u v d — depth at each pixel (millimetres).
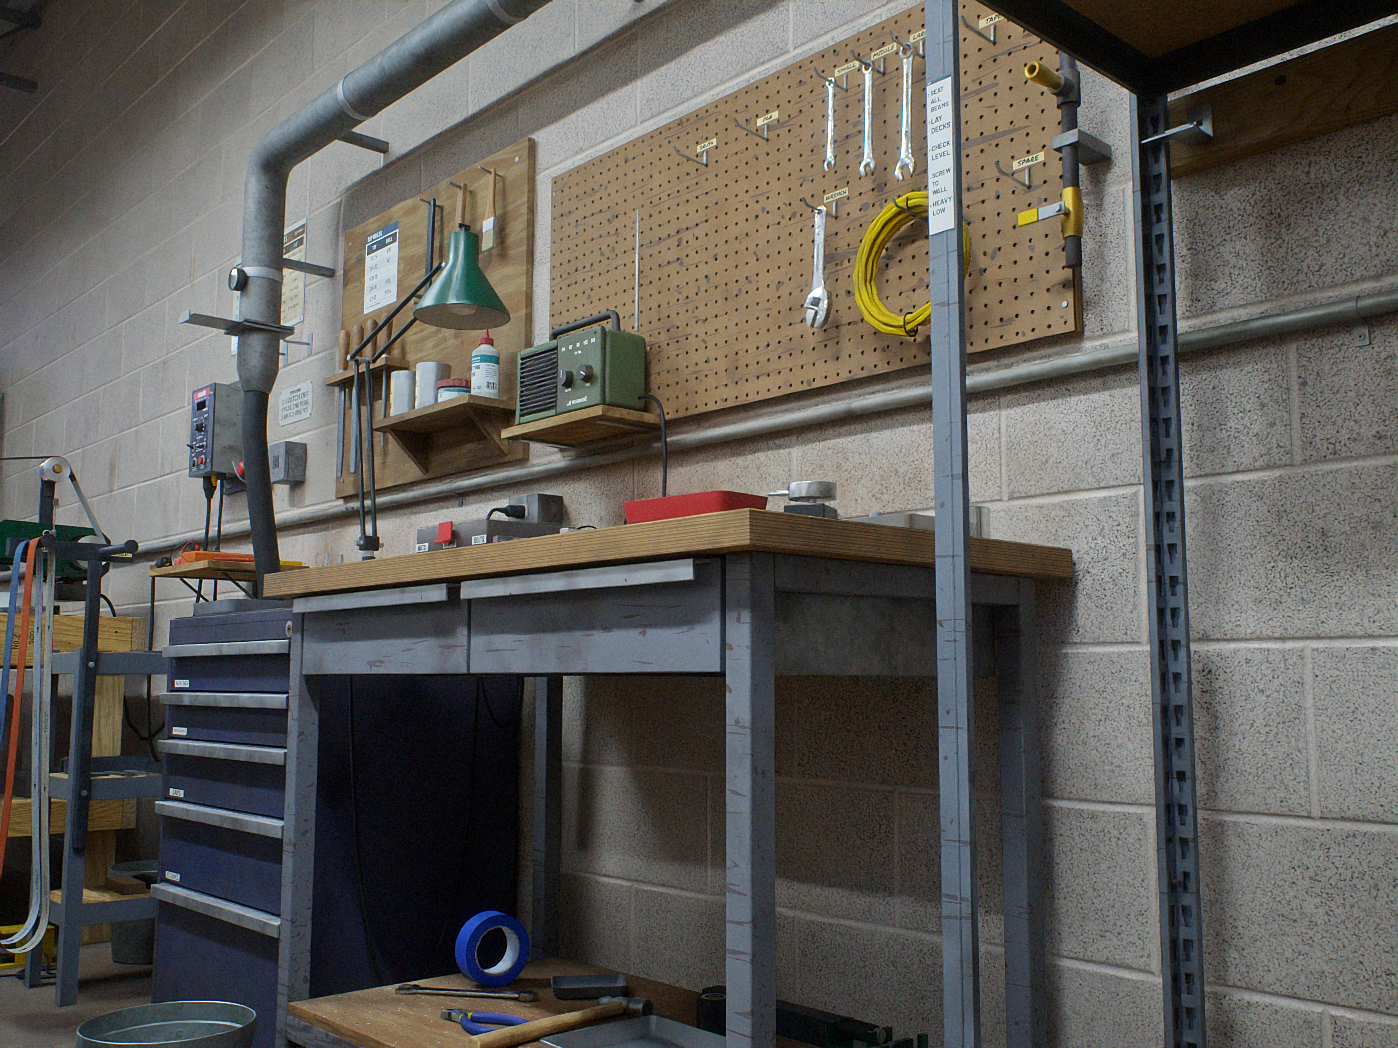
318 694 2140
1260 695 1541
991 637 1719
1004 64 1859
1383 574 1451
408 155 3185
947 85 1311
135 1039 1960
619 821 2392
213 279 4044
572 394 2350
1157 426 1576
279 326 3263
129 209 4683
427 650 1834
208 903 2513
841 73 2094
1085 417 1745
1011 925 1669
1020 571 1646
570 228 2615
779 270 2163
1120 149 1738
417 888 2440
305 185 3607
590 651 1560
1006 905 1677
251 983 2406
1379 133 1492
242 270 3252
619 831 2390
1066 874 1710
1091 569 1720
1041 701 1759
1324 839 1475
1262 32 1518
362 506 2287
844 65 2091
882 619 1572
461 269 2086
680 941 2245
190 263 4200
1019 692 1688
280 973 2086
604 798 2429
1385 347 1469
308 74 3650
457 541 1799
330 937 2316
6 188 5970
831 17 2155
